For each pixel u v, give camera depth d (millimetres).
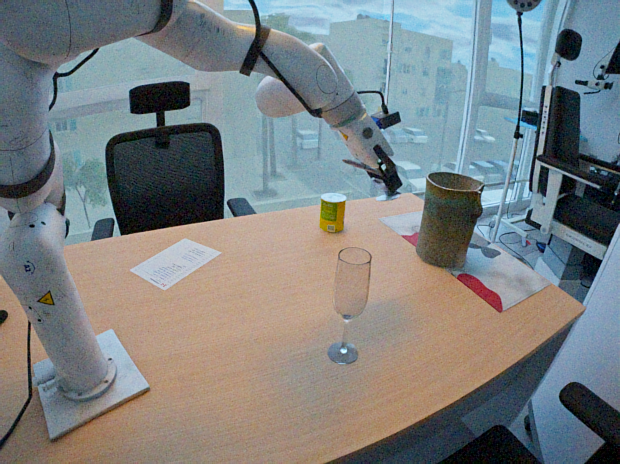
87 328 478
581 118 2408
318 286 838
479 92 2428
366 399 551
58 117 1394
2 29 235
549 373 1073
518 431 1157
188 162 1525
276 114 539
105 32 277
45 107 336
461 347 658
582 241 1364
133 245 961
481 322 725
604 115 2220
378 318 741
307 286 836
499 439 714
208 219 1639
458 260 911
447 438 1174
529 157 3094
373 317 744
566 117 1384
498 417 1046
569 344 982
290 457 447
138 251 934
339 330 705
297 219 1157
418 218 1202
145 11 287
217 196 1584
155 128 1410
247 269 888
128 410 484
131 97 1270
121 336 637
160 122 1447
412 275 891
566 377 940
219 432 477
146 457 415
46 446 404
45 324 407
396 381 586
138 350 611
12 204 336
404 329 710
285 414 519
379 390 568
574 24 2513
